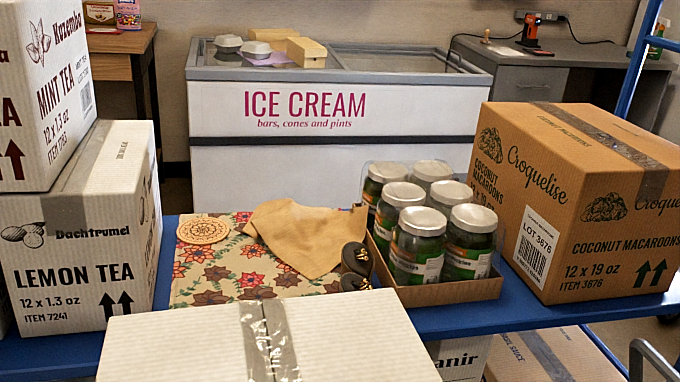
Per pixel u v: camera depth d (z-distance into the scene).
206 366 0.492
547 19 3.147
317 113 2.344
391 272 0.870
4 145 0.600
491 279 0.874
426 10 2.983
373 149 2.491
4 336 0.720
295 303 0.587
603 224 0.829
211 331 0.535
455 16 3.038
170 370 0.484
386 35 2.996
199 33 2.759
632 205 0.827
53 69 0.660
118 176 0.699
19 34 0.557
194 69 2.134
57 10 0.682
